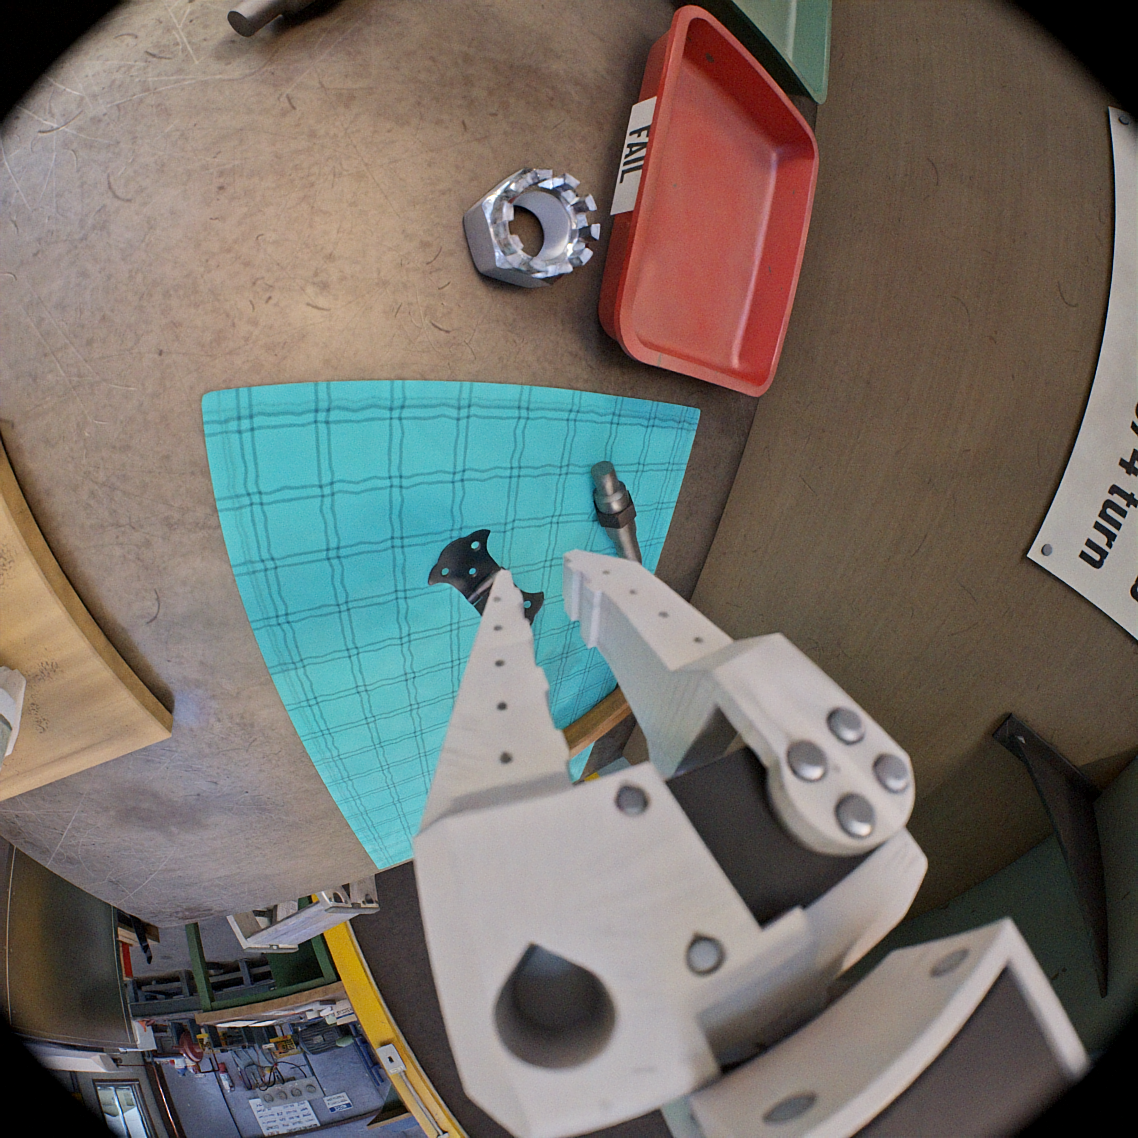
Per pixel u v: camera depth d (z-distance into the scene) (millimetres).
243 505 127
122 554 98
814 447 270
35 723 68
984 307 131
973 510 177
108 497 86
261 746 185
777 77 109
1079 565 113
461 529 202
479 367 162
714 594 382
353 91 61
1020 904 92
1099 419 86
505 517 215
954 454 181
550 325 169
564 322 172
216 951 1546
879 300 191
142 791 135
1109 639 95
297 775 213
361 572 178
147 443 90
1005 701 162
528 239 138
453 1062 693
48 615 69
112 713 101
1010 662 160
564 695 357
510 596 87
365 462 153
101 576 93
